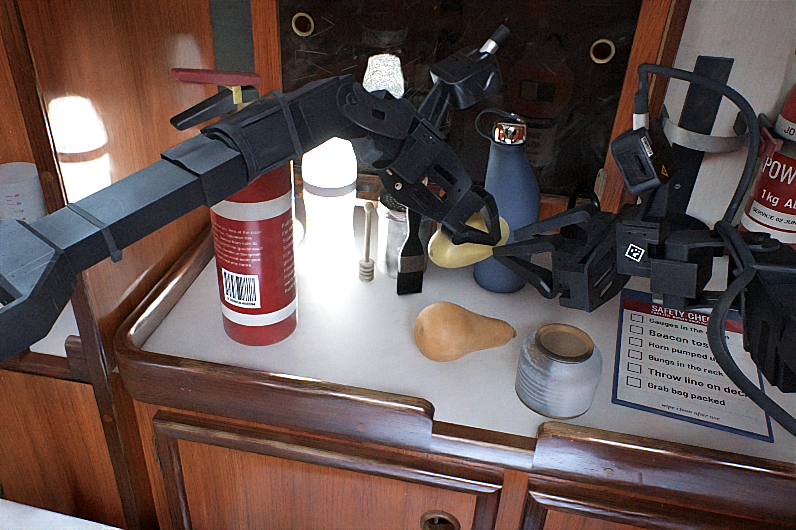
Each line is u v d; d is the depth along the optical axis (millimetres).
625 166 536
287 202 698
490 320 771
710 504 653
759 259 500
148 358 707
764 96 899
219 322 812
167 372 705
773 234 896
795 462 670
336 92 522
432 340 730
